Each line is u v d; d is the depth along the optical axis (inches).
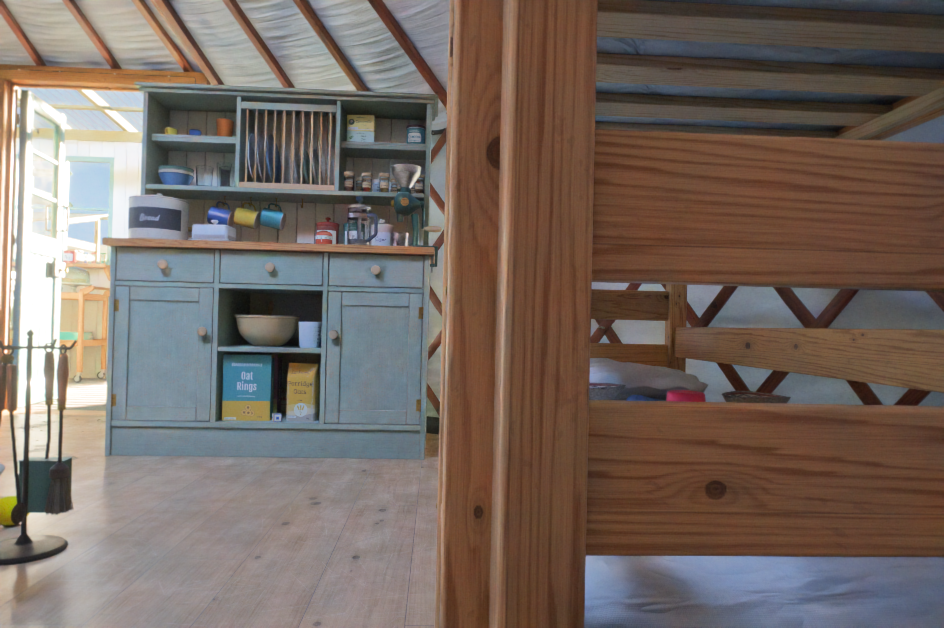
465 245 17.78
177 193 112.31
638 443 16.46
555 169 15.71
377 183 115.95
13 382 55.64
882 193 16.87
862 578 21.22
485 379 17.77
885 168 16.88
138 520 68.26
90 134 225.34
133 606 47.92
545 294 15.66
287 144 118.49
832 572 21.60
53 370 61.73
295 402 103.19
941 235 16.94
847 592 20.24
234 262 100.95
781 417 16.66
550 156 15.71
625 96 43.49
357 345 102.12
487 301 17.80
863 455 16.77
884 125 44.24
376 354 102.26
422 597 50.70
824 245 16.77
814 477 16.69
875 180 16.86
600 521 16.39
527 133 15.68
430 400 125.16
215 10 112.93
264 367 102.93
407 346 102.52
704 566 21.72
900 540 16.79
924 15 31.82
